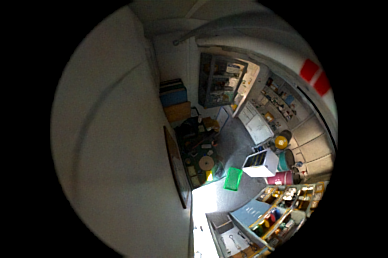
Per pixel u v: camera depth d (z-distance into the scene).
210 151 0.981
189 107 0.661
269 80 1.100
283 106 1.021
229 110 2.762
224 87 1.046
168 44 0.481
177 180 0.334
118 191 0.050
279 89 1.029
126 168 0.087
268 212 0.459
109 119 0.073
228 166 1.778
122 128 0.105
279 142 1.105
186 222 0.181
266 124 1.455
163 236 0.051
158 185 0.167
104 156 0.052
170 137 0.564
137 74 0.179
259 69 0.969
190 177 0.899
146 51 0.253
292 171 0.712
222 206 1.229
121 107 0.107
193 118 1.393
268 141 1.538
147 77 0.290
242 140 2.163
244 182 1.511
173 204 0.187
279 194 0.658
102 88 0.053
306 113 0.494
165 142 0.427
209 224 0.830
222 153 1.968
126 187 0.068
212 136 0.791
